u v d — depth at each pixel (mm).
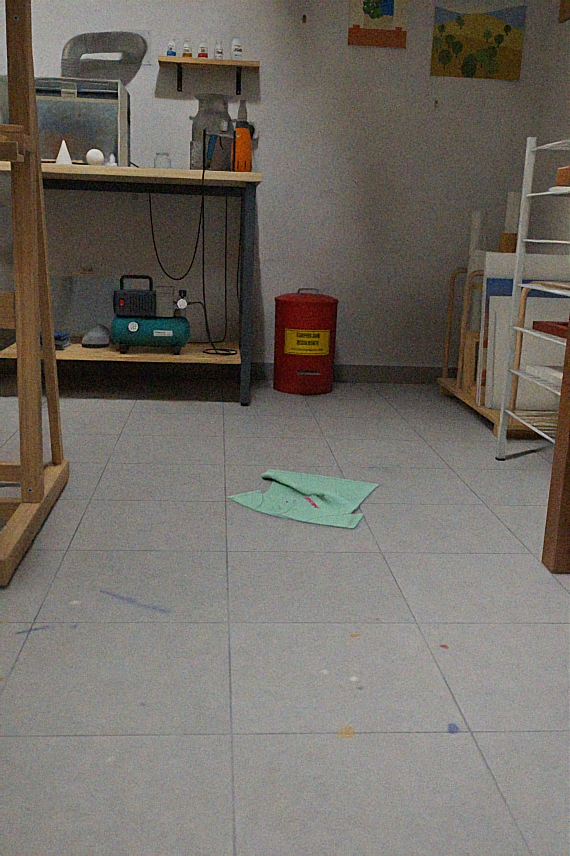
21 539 1675
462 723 1196
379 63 3518
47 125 3331
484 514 2091
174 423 2907
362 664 1347
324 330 3452
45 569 1662
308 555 1786
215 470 2373
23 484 1850
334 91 3530
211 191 3492
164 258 3632
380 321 3765
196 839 951
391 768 1090
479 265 3377
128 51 3337
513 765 1106
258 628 1454
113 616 1477
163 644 1386
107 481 2235
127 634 1415
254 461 2479
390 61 3519
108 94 3359
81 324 3595
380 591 1622
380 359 3804
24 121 1682
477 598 1608
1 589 1566
